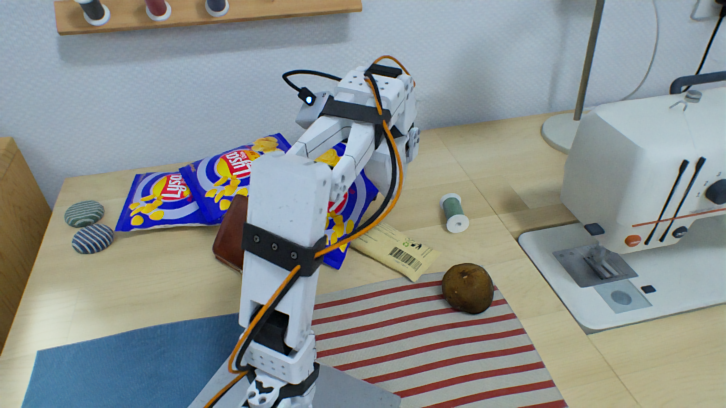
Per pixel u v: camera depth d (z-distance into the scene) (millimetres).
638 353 535
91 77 724
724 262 640
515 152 845
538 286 609
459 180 783
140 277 624
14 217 699
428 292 601
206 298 596
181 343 545
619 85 976
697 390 502
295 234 343
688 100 535
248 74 778
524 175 792
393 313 576
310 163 345
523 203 737
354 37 784
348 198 641
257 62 770
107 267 638
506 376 512
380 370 518
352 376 494
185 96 775
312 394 443
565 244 667
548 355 533
